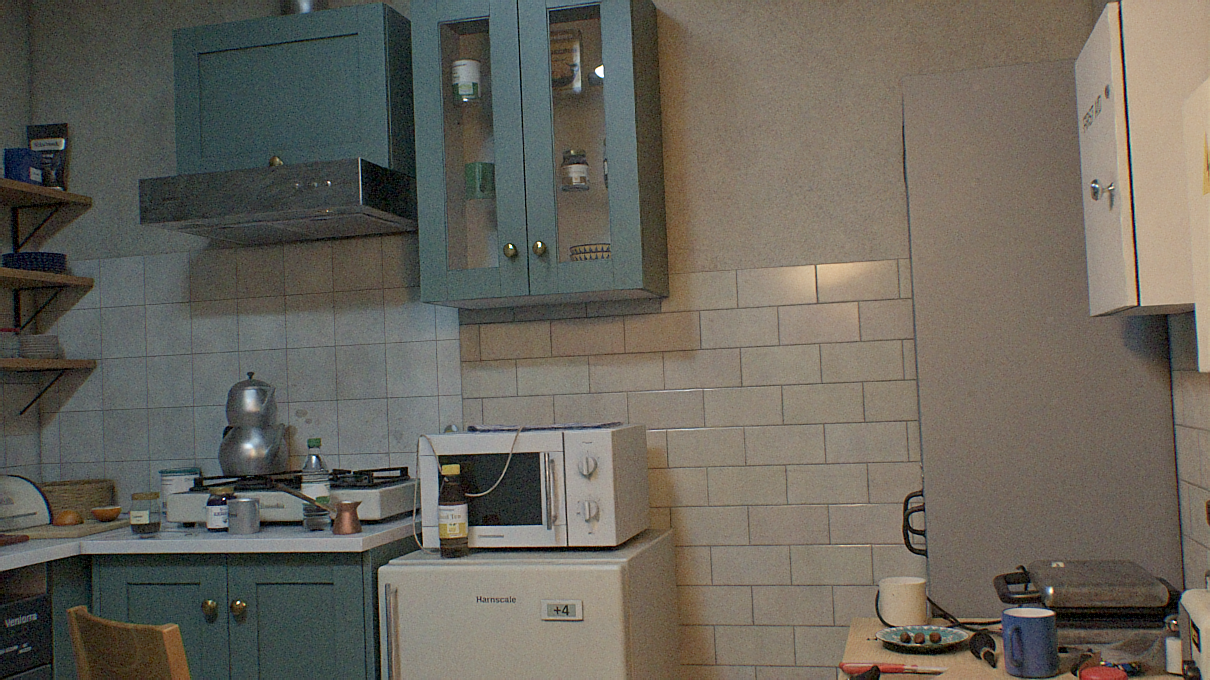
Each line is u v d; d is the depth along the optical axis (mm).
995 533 2259
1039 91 2266
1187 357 2057
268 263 3346
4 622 2569
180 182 2908
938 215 2305
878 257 2936
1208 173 1332
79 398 3487
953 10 2910
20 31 3542
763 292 3004
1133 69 1768
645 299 3080
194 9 3443
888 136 2939
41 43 3571
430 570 2553
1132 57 1769
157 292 3433
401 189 3012
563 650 2472
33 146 3472
